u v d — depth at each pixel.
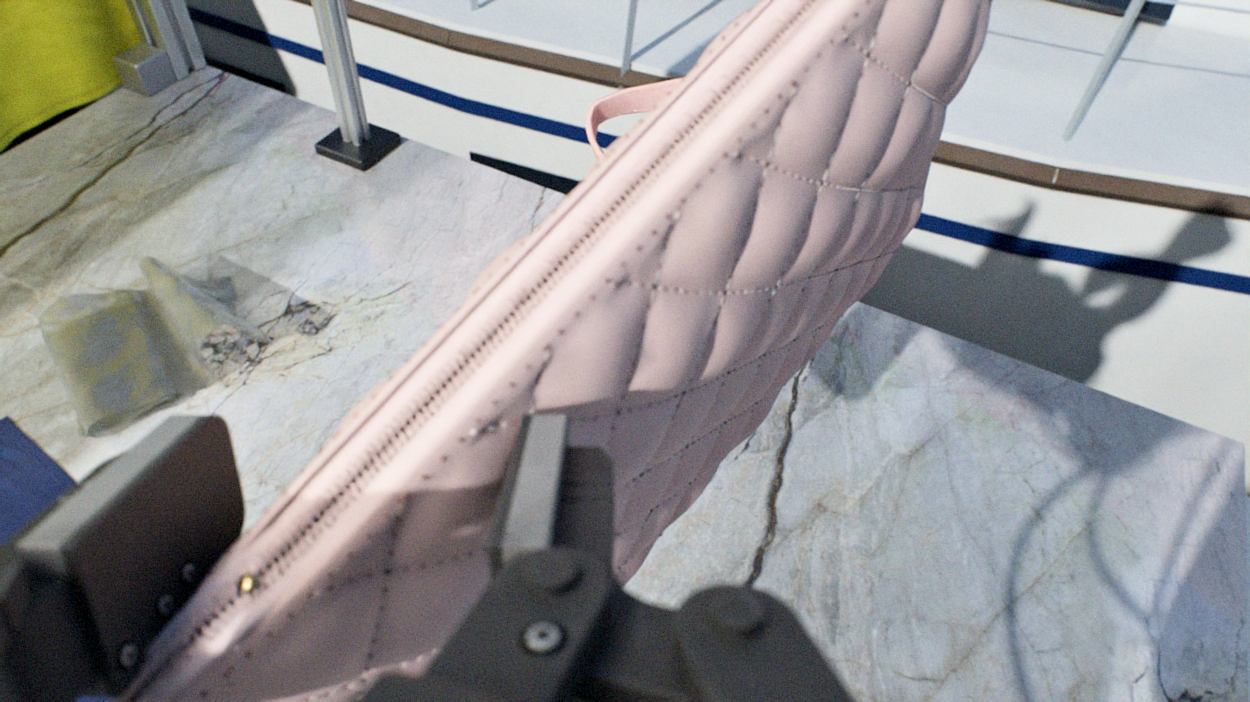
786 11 0.136
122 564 0.099
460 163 0.810
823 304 0.216
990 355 0.677
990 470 0.599
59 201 0.739
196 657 0.104
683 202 0.128
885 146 0.172
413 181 0.787
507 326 0.120
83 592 0.093
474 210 0.763
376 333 0.654
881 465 0.596
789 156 0.143
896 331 0.689
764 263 0.152
